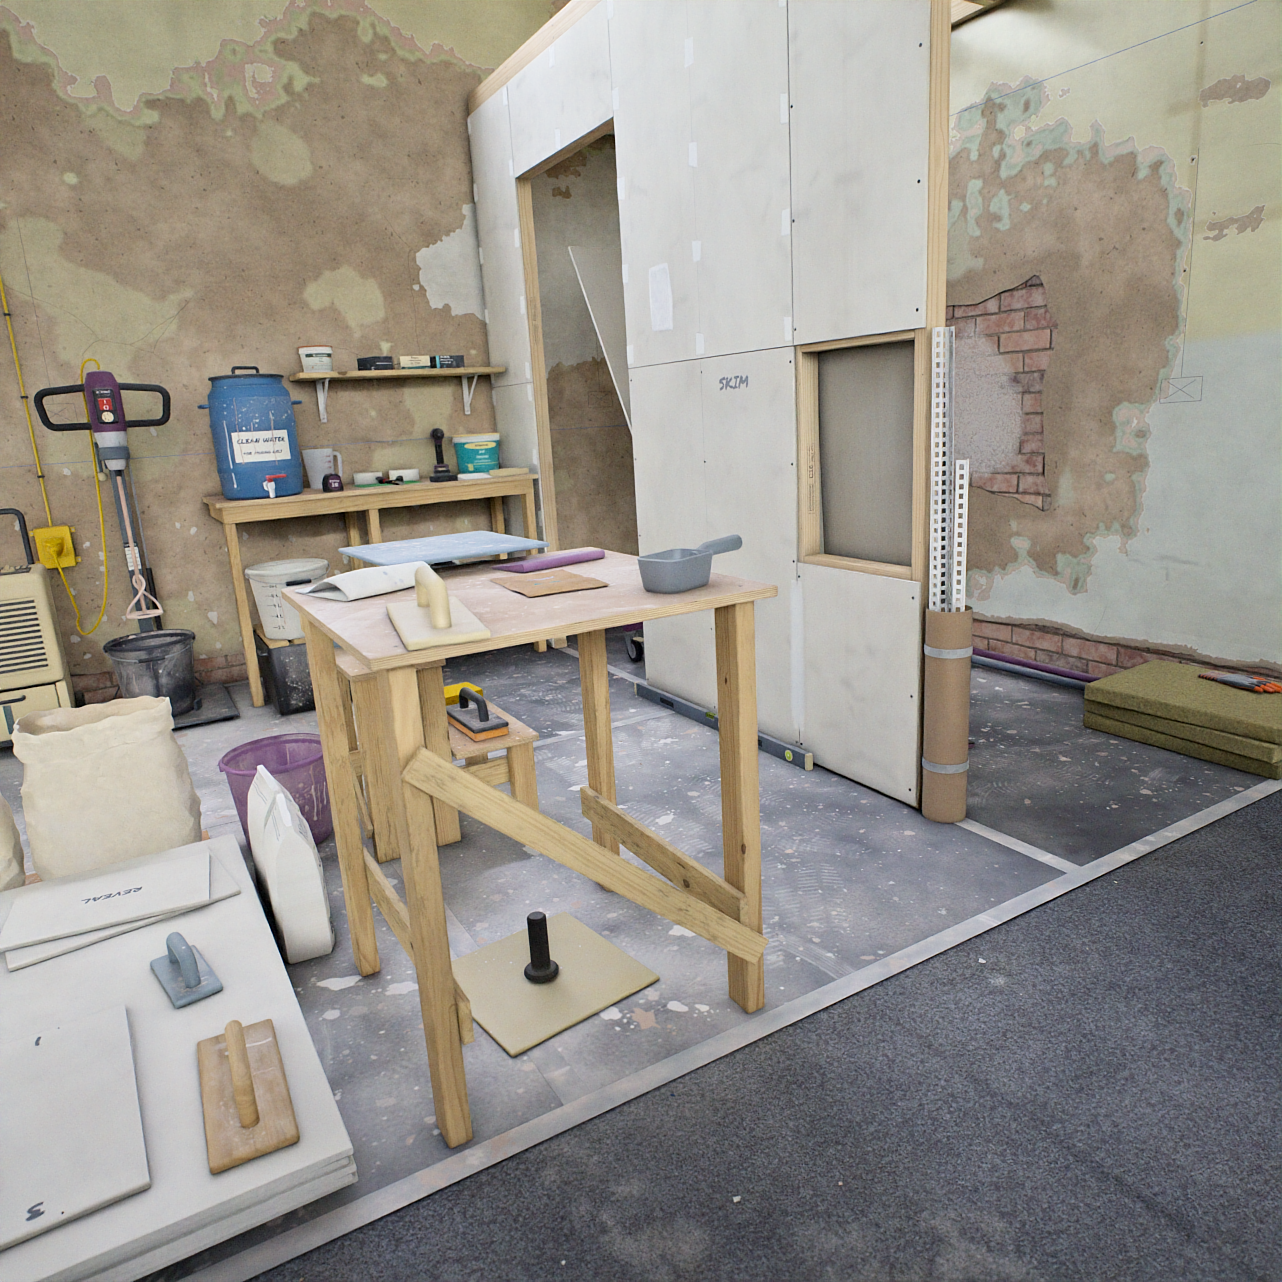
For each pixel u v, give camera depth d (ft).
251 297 12.521
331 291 13.023
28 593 10.379
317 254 12.842
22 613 10.382
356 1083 5.006
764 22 7.842
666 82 9.184
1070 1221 3.929
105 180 11.448
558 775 9.158
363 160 12.919
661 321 9.990
